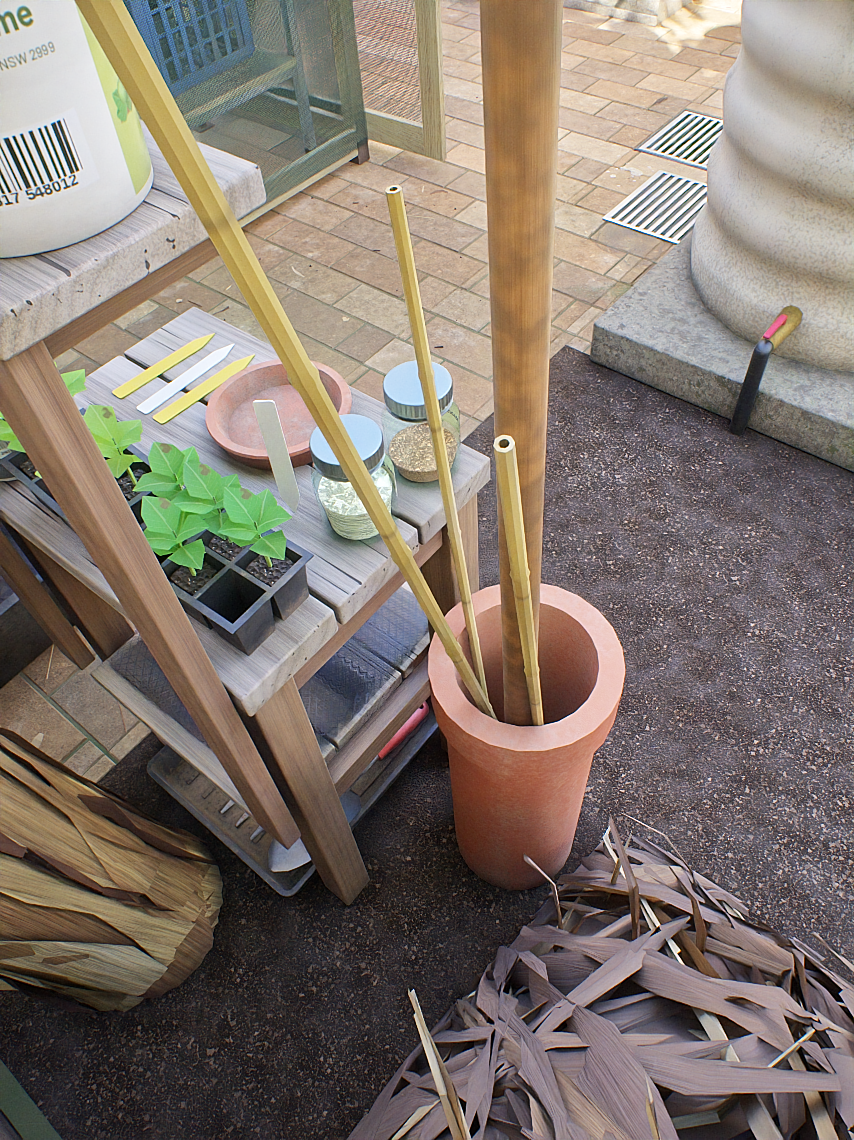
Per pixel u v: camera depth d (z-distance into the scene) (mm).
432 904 1089
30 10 293
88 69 322
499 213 331
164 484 622
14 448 665
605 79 2601
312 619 653
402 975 1038
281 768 742
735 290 1564
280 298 1964
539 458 455
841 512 1460
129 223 364
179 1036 1010
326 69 2250
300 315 1916
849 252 1369
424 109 2206
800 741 1200
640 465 1558
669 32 2793
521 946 865
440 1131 436
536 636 628
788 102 1309
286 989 1035
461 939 1060
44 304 339
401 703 973
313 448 634
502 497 386
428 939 1062
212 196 255
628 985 570
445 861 1122
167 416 811
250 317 1923
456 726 749
